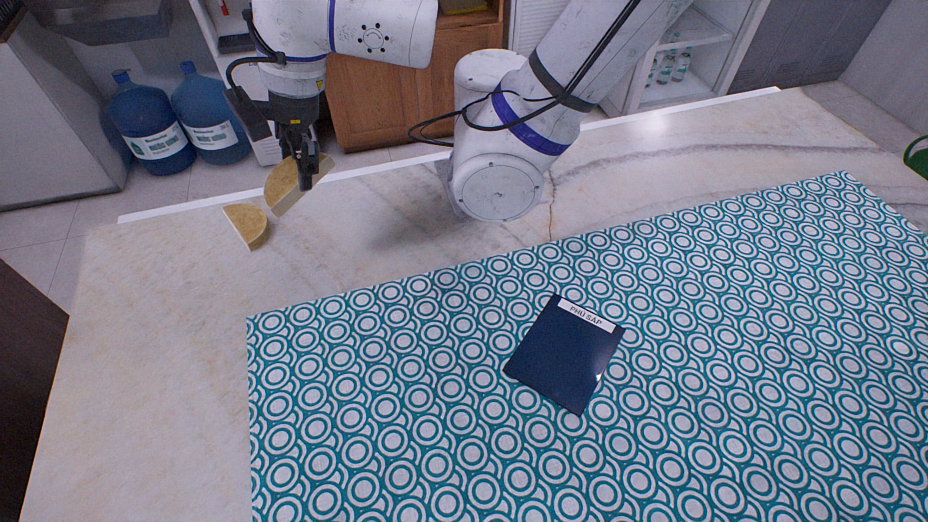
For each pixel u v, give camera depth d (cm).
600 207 107.9
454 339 86.3
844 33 264.7
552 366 82.2
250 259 98.4
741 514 68.1
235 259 98.4
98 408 78.3
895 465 72.3
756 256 98.6
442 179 112.7
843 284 94.0
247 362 83.6
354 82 214.3
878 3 255.1
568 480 71.1
